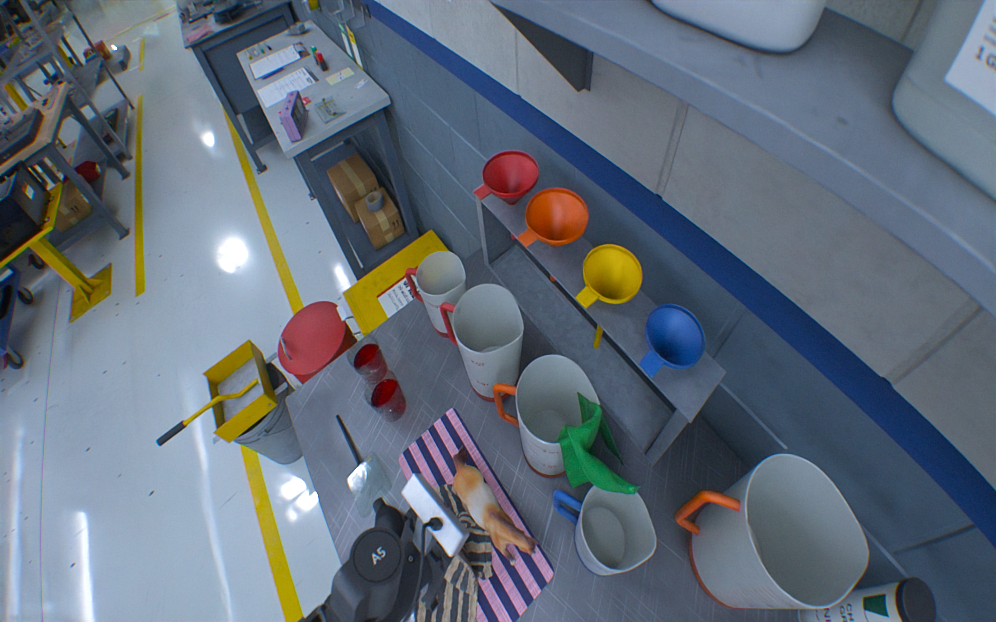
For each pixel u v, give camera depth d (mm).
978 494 353
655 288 724
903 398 405
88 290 2267
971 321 311
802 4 229
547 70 697
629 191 665
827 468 551
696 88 248
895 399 415
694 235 586
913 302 358
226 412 1374
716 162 497
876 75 244
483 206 843
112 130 3017
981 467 342
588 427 553
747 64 251
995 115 152
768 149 225
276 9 2404
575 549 640
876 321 402
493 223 900
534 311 908
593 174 726
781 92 229
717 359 665
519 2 352
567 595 604
